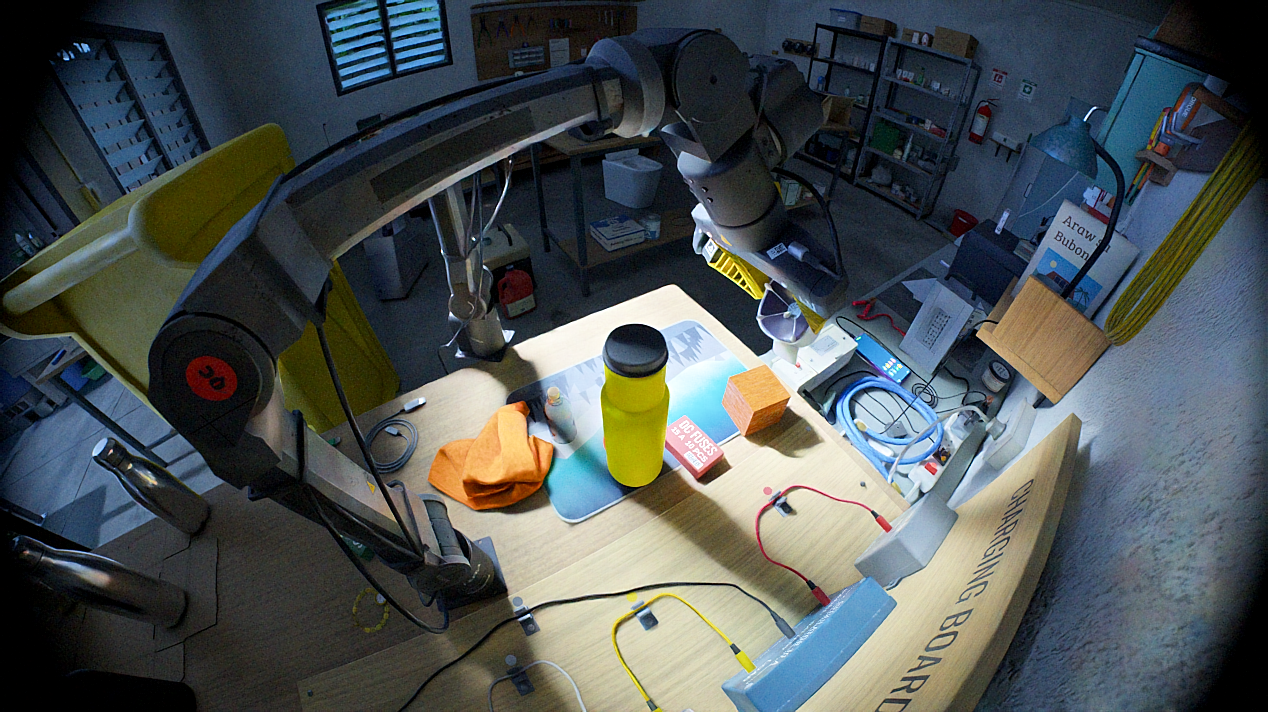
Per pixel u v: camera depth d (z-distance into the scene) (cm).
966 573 20.9
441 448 52.2
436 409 58.8
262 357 11.1
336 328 120.3
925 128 283.8
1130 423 16.1
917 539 32.5
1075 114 130.1
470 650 33.6
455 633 35.0
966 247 101.8
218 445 11.1
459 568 30.6
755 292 45.0
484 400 60.4
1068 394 33.3
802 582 40.1
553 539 45.4
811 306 29.7
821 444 53.9
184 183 43.8
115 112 63.1
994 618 13.2
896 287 103.4
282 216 10.1
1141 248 28.8
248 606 31.7
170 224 41.2
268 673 26.5
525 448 50.2
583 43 313.0
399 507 27.1
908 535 32.9
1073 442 19.8
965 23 204.8
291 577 36.3
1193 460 8.3
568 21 288.7
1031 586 13.3
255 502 42.9
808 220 298.1
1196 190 17.0
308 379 96.9
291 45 171.8
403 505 28.1
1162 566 7.1
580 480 51.2
